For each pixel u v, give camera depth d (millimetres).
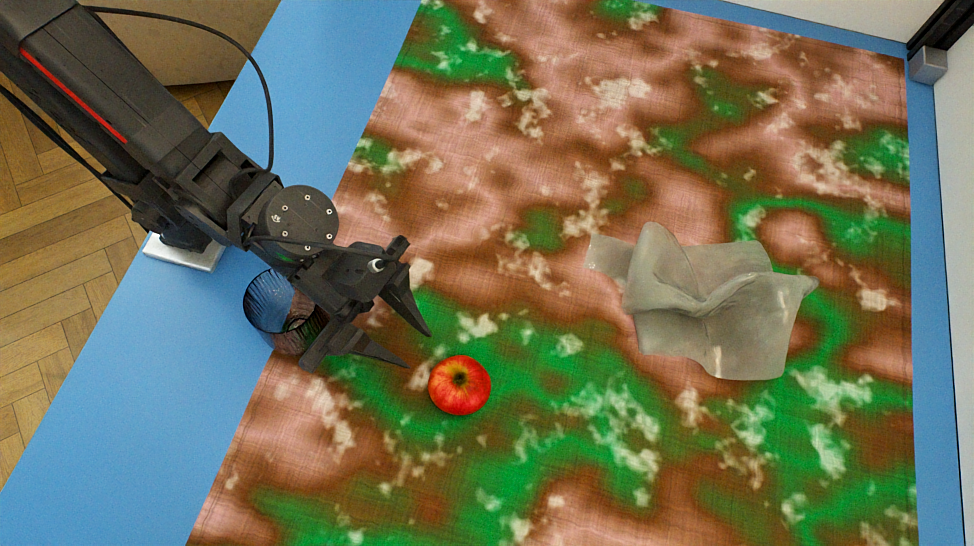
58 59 463
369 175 835
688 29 987
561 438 703
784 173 879
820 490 697
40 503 644
